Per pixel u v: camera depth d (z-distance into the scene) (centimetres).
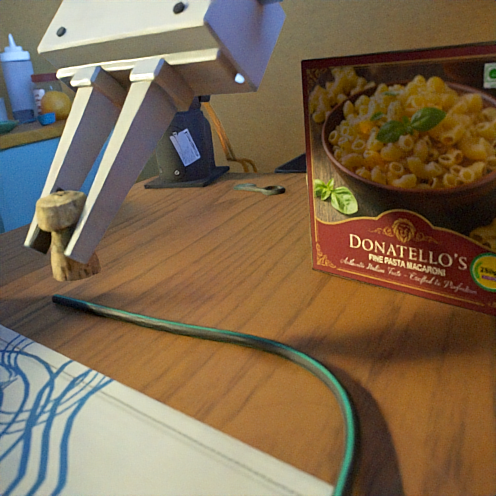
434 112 24.0
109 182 22.5
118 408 20.6
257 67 23.9
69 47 25.9
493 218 23.6
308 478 16.3
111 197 22.7
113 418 20.0
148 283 33.3
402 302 27.5
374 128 26.5
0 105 143.1
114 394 21.6
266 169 112.1
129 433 19.1
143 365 23.9
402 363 22.1
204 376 22.6
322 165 29.6
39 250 23.8
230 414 19.9
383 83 25.4
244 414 19.9
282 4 98.2
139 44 23.6
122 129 22.8
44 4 124.0
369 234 28.8
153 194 58.0
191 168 60.1
